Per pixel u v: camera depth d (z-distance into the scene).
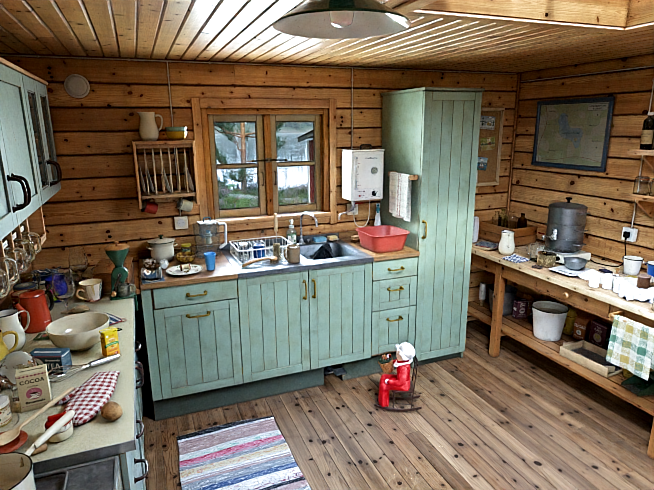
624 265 3.046
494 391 3.192
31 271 2.899
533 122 3.845
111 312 2.286
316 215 3.521
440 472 2.453
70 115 2.829
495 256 3.478
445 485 2.365
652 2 1.965
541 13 1.906
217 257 3.121
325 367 3.474
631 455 2.565
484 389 3.216
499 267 3.489
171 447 2.666
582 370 3.014
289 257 3.009
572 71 3.461
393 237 3.201
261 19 1.883
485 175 4.025
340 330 3.180
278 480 2.403
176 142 2.858
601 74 3.253
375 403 3.068
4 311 1.907
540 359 3.618
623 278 2.690
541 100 3.749
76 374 1.714
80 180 2.926
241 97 3.164
